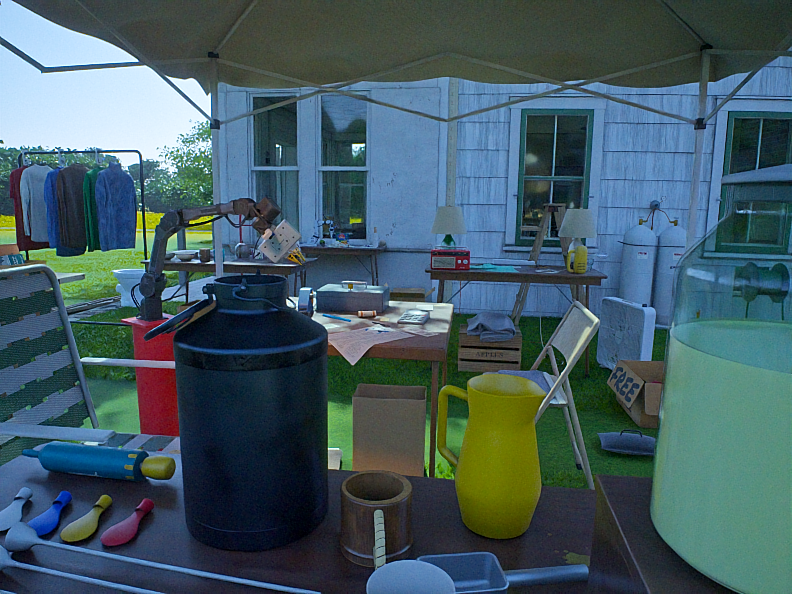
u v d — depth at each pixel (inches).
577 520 29.98
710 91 209.13
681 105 211.76
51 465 33.39
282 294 27.85
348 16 90.43
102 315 220.77
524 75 101.50
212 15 88.21
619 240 223.92
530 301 233.25
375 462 91.87
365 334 77.97
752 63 86.06
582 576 23.67
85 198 166.48
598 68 102.65
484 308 236.48
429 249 233.71
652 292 225.46
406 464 91.47
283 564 25.94
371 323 85.49
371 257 218.61
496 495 27.23
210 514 26.68
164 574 24.91
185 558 26.14
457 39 96.70
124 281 237.91
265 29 101.43
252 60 109.72
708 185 215.31
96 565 25.32
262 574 25.17
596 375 152.60
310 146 234.14
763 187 14.13
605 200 221.91
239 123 236.92
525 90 219.25
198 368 25.49
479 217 230.54
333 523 29.48
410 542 26.84
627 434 104.82
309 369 26.99
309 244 224.72
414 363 161.60
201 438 26.12
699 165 99.44
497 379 30.30
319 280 244.27
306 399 27.04
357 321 86.79
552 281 143.83
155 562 25.75
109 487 32.53
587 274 143.64
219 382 25.26
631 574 16.24
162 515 29.77
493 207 229.16
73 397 68.63
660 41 94.34
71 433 48.13
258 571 25.37
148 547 26.88
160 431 82.11
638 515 18.51
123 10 75.71
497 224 229.85
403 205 232.63
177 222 77.31
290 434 26.58
